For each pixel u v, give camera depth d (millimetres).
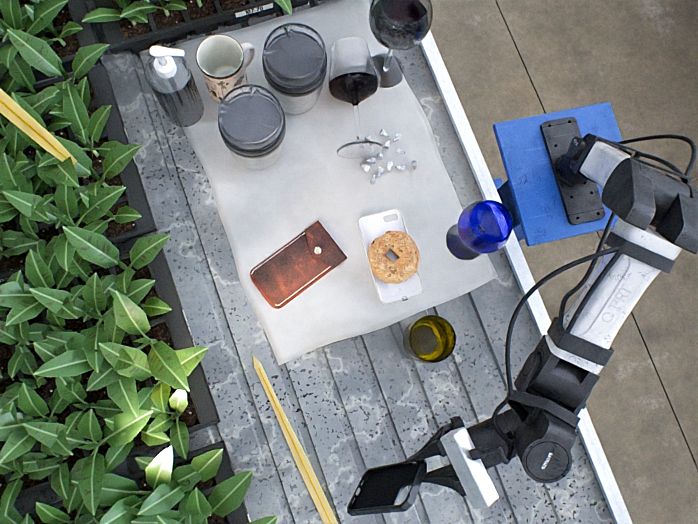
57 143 825
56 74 948
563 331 698
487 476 690
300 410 1000
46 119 986
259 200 1051
